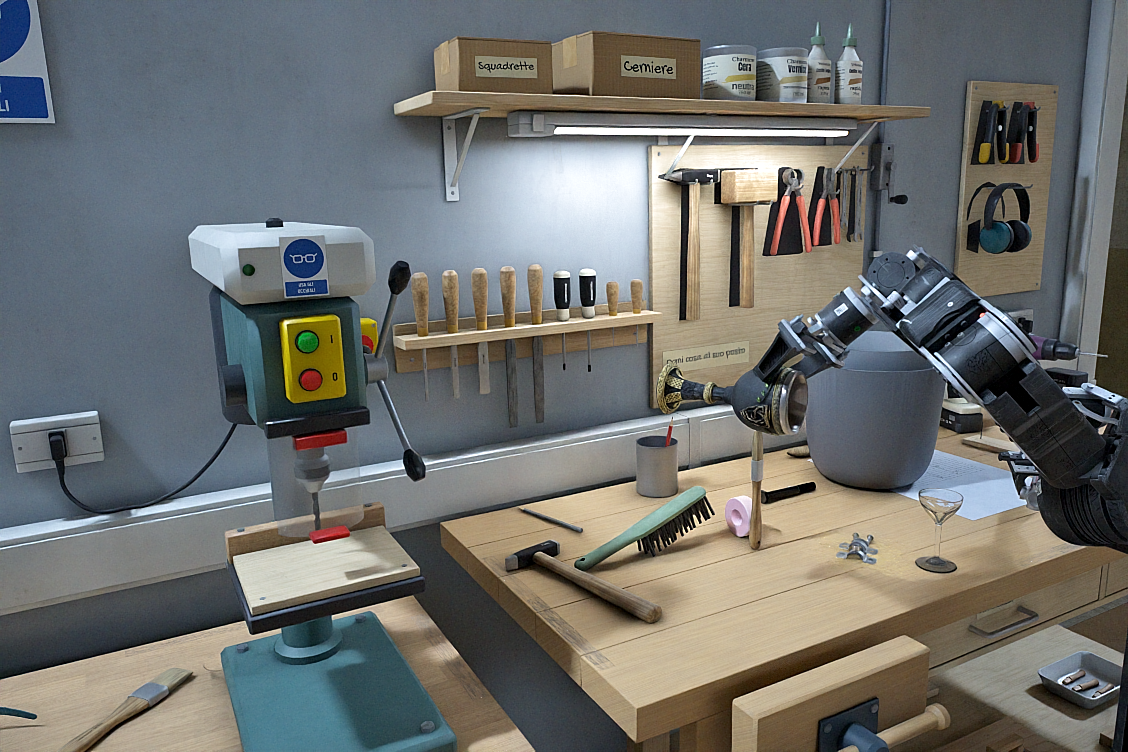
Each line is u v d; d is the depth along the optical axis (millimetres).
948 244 2235
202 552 1411
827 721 1033
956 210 2227
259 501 1442
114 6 1268
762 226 1908
